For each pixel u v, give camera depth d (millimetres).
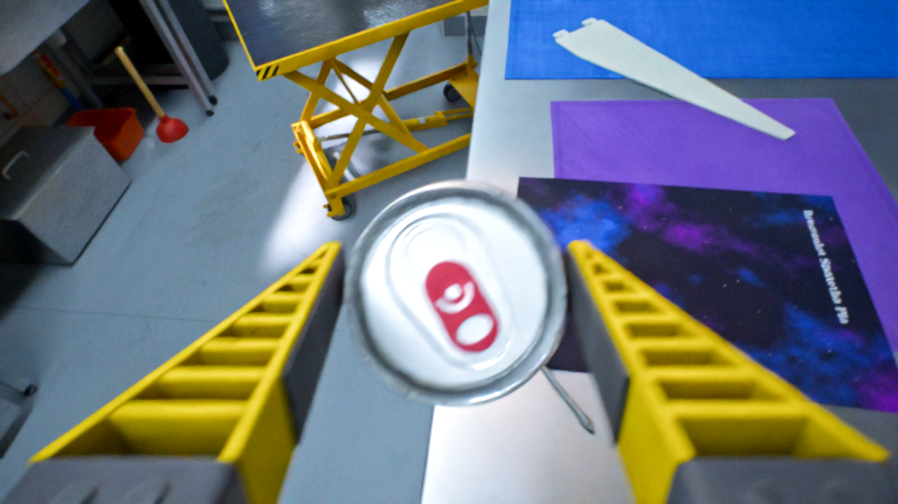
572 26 701
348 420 1290
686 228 467
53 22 1483
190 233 1748
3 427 1295
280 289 110
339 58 2370
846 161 502
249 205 1809
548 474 348
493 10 751
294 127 1854
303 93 2216
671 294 425
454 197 125
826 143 520
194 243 1717
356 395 1329
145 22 2064
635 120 568
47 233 1595
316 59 1254
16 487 65
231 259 1659
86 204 1733
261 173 1911
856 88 570
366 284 123
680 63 626
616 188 505
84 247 1750
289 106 2165
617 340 92
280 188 1850
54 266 1707
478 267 121
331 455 1239
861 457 69
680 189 497
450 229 123
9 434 1346
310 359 99
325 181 1697
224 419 76
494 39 701
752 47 634
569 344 406
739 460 67
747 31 657
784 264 434
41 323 1564
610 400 93
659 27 681
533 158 545
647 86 606
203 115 2179
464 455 360
